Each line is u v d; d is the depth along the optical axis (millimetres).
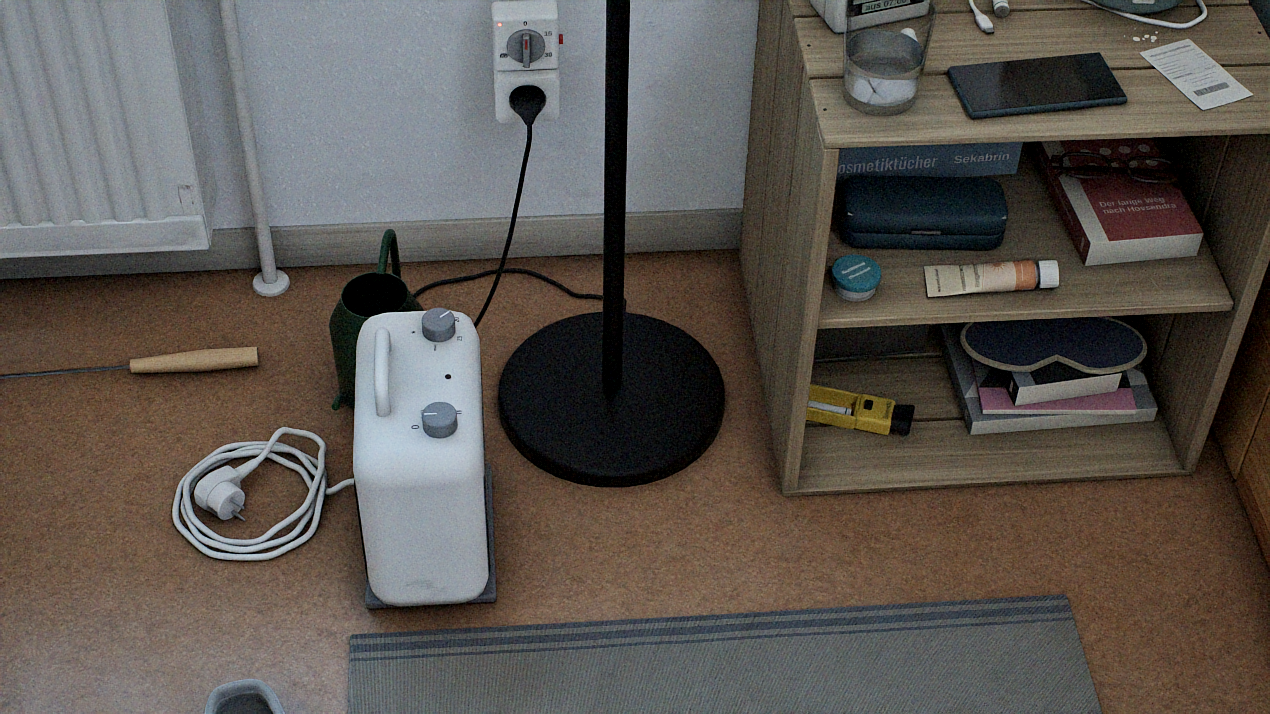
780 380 1932
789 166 1811
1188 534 1932
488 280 2181
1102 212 1860
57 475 1954
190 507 1908
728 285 2184
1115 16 1760
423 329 1767
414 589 1785
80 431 1999
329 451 1987
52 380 2051
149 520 1914
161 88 1849
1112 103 1657
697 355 2069
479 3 1957
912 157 1915
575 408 2002
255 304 2144
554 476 1969
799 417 1868
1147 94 1674
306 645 1808
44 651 1795
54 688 1765
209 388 2048
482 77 2026
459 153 2099
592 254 2216
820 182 1649
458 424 1699
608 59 1709
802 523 1931
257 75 1998
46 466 1962
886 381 2067
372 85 2021
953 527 1932
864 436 2008
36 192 1929
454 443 1682
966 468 1978
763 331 2041
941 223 1833
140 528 1906
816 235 1693
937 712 1763
